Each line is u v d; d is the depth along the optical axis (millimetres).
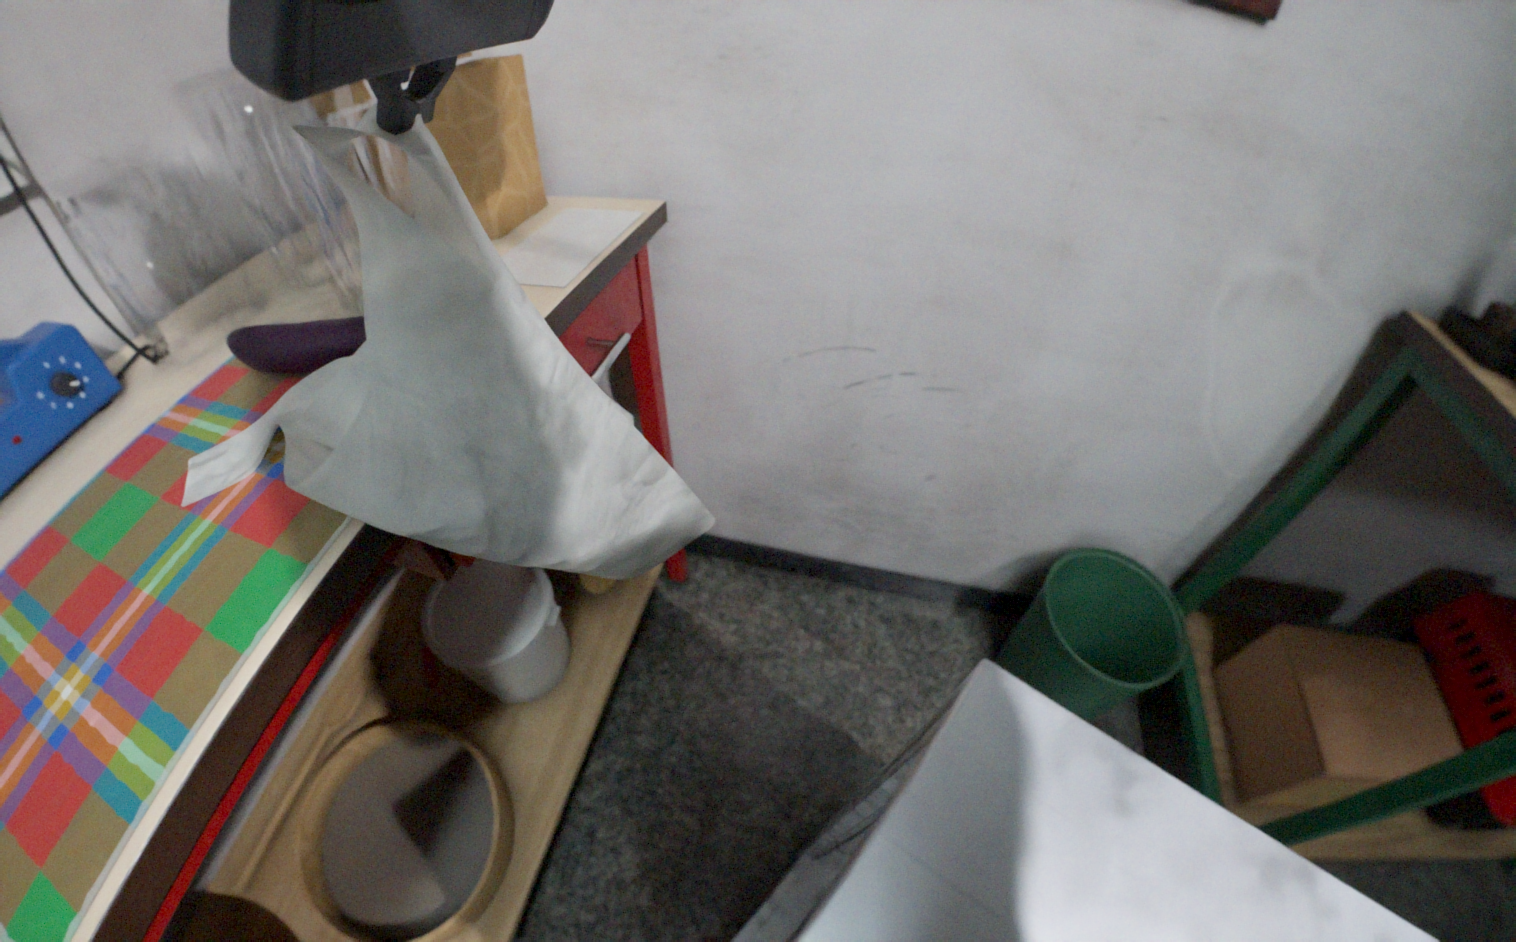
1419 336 445
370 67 193
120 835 159
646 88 593
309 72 165
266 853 630
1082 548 921
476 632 733
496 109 506
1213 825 189
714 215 701
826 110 569
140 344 464
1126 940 162
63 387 327
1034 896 179
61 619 229
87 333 429
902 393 838
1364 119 376
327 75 174
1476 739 539
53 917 127
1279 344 588
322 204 714
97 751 182
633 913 780
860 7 478
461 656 706
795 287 753
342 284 521
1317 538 788
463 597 772
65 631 224
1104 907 172
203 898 564
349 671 850
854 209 649
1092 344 686
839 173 620
